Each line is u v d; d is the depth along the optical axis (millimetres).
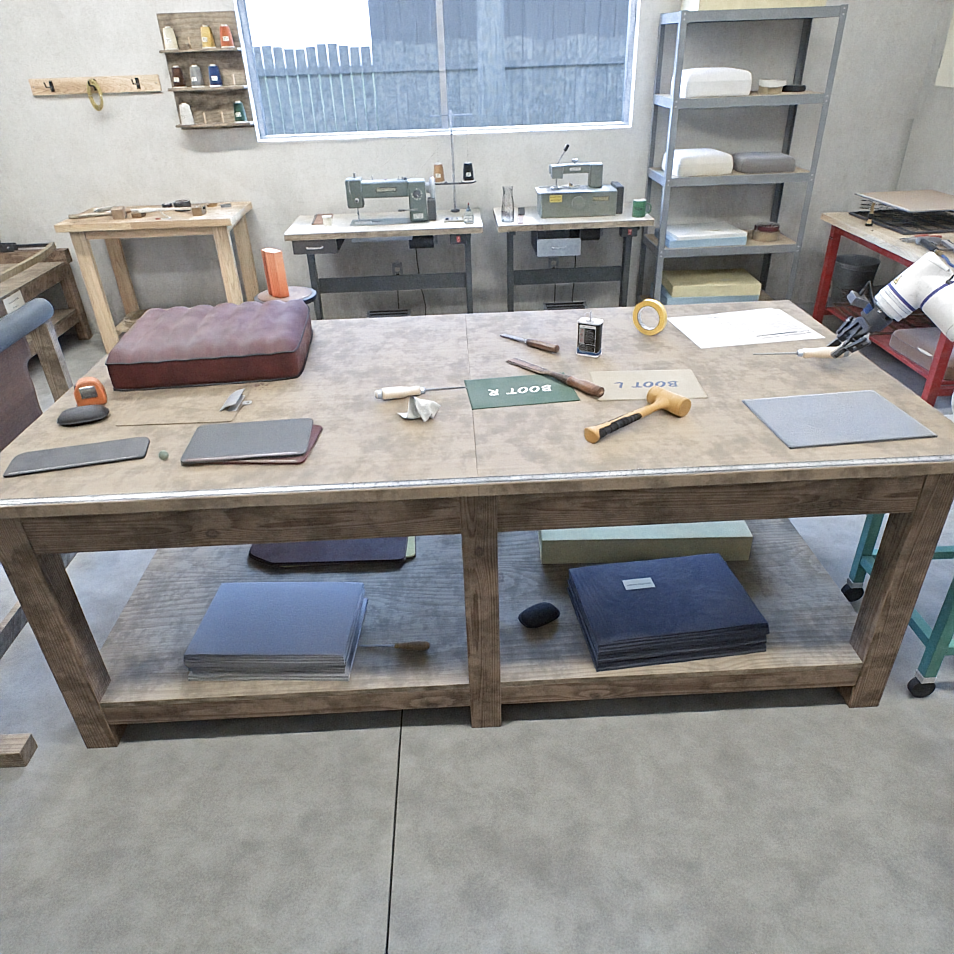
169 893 1717
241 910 1678
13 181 4684
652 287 5095
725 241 4617
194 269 5015
